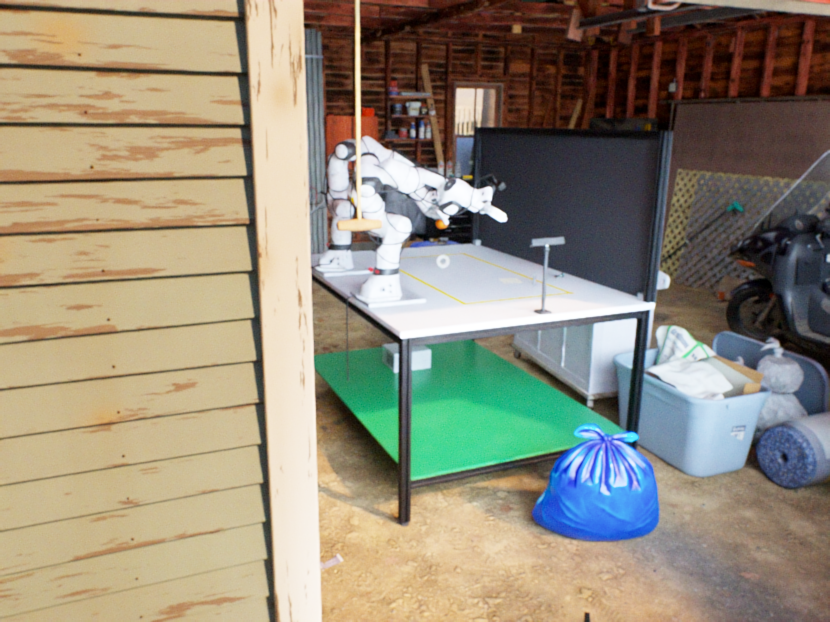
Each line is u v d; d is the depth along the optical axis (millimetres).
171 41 1184
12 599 1309
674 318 6492
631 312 3333
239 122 1253
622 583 2752
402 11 6726
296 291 1349
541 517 3064
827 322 4943
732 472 3633
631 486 2916
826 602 2654
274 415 1394
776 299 5115
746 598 2677
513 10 6350
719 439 3502
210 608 1468
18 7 1094
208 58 1210
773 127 6890
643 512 2947
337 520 3172
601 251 3689
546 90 9476
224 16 1209
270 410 1388
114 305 1253
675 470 3653
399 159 3756
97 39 1141
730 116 7359
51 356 1233
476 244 4866
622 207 3506
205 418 1371
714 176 7541
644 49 8674
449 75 8796
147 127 1206
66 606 1358
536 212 4210
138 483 1349
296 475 1445
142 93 1187
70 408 1266
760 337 5678
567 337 4551
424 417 3701
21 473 1258
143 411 1315
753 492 3440
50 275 1197
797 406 3789
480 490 3439
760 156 7028
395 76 8629
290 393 1395
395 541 3014
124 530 1360
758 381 3629
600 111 9551
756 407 3515
